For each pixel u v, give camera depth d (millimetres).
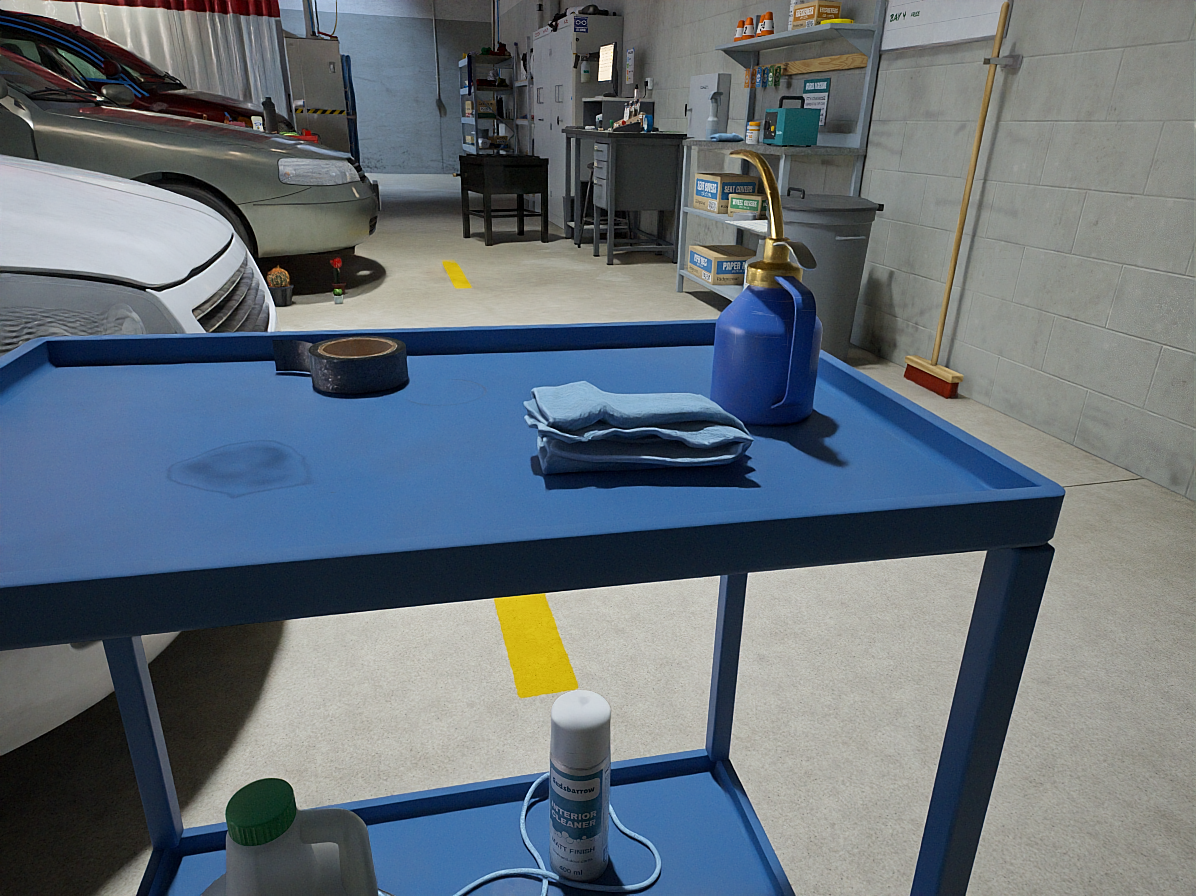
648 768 998
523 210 7220
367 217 4764
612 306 4639
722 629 926
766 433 570
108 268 1175
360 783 1295
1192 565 2010
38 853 1174
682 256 4979
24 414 572
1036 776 1346
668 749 1376
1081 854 1208
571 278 5425
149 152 4036
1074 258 2676
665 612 1757
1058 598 1852
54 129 3924
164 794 845
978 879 1162
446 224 7946
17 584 332
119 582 340
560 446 500
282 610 361
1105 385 2600
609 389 655
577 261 6079
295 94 9822
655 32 6267
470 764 1335
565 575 386
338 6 13275
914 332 3491
